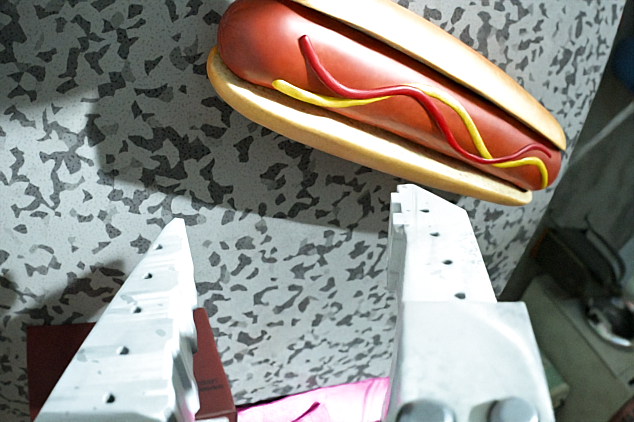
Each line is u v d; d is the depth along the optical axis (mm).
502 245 244
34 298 152
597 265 1821
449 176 148
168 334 71
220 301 188
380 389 287
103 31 111
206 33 123
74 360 65
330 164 168
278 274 191
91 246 150
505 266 259
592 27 174
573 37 173
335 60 109
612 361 1746
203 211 159
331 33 107
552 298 2067
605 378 1734
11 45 101
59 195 134
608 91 1599
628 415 1688
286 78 109
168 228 101
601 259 1887
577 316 1977
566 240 1906
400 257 102
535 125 150
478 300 74
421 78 124
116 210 146
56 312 160
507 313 58
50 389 137
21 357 166
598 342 1842
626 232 2489
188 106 135
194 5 117
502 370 50
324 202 177
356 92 115
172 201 152
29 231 136
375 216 192
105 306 167
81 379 62
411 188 112
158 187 147
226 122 143
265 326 208
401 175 145
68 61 111
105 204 143
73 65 113
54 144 124
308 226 182
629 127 1817
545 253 1958
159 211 152
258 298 195
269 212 170
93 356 66
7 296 146
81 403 57
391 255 102
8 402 178
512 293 2224
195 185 152
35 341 151
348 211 185
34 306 154
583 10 166
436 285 78
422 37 117
